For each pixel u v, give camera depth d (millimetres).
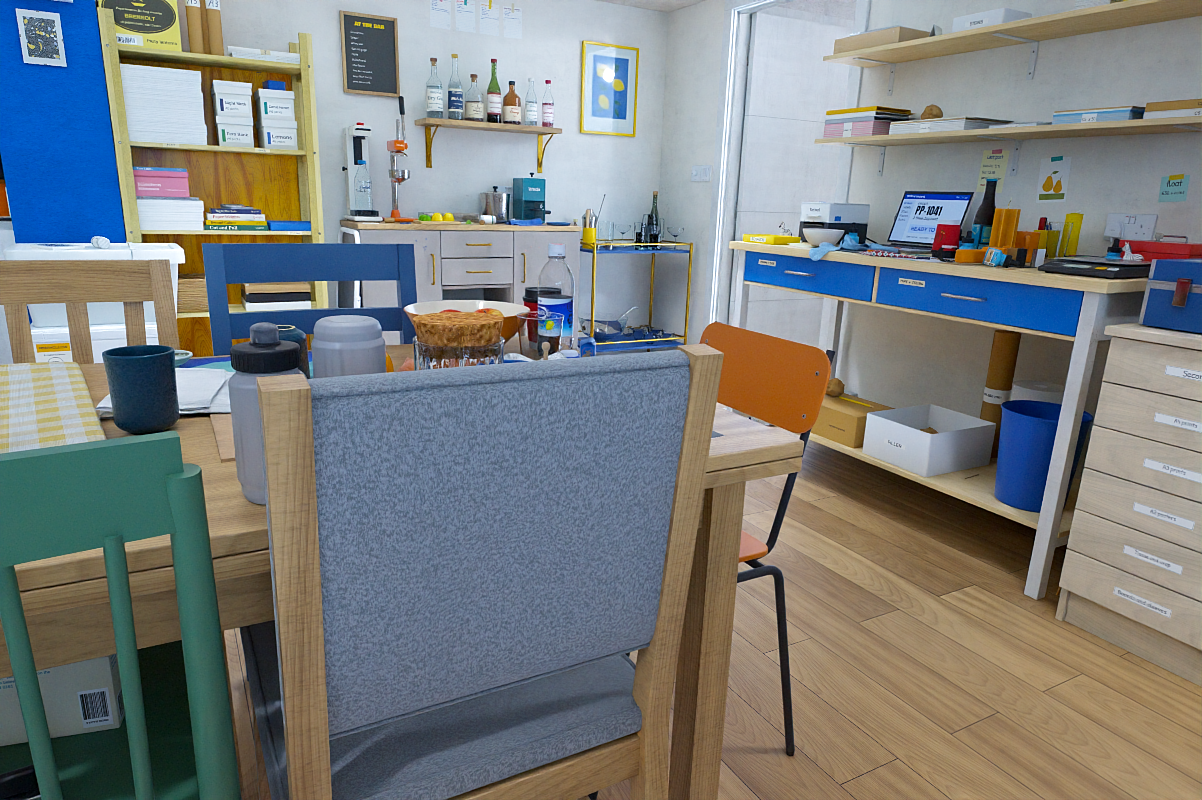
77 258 2788
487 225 3814
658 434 767
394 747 827
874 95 3268
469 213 4164
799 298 4593
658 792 946
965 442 2602
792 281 2909
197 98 3212
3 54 2870
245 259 1514
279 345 757
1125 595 1907
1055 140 2634
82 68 2992
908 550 2473
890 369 3342
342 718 712
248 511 764
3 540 530
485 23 3990
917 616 2078
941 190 3036
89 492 554
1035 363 2775
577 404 707
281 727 860
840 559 2394
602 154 4495
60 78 2967
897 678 1802
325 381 605
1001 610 2124
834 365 3538
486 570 728
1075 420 2046
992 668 1854
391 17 3746
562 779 886
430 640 725
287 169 3692
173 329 1469
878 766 1518
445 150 4054
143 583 688
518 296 3988
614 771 923
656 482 792
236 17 3461
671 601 861
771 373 1480
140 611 749
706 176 4300
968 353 3006
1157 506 1824
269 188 3675
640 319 4908
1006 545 2535
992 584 2269
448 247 3746
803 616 2058
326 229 3867
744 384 1539
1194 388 1733
